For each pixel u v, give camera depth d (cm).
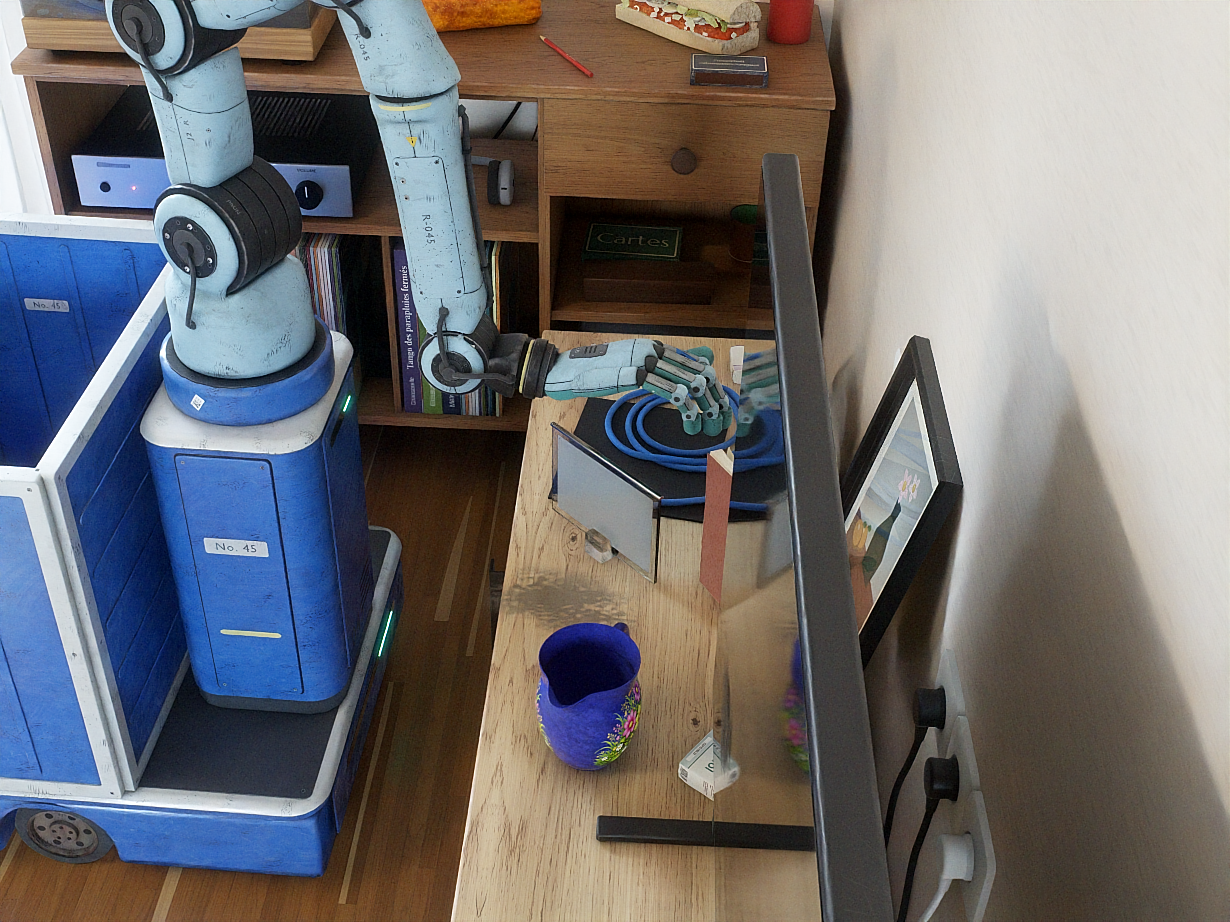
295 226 164.6
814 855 58.3
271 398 167.5
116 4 145.9
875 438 154.5
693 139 216.5
